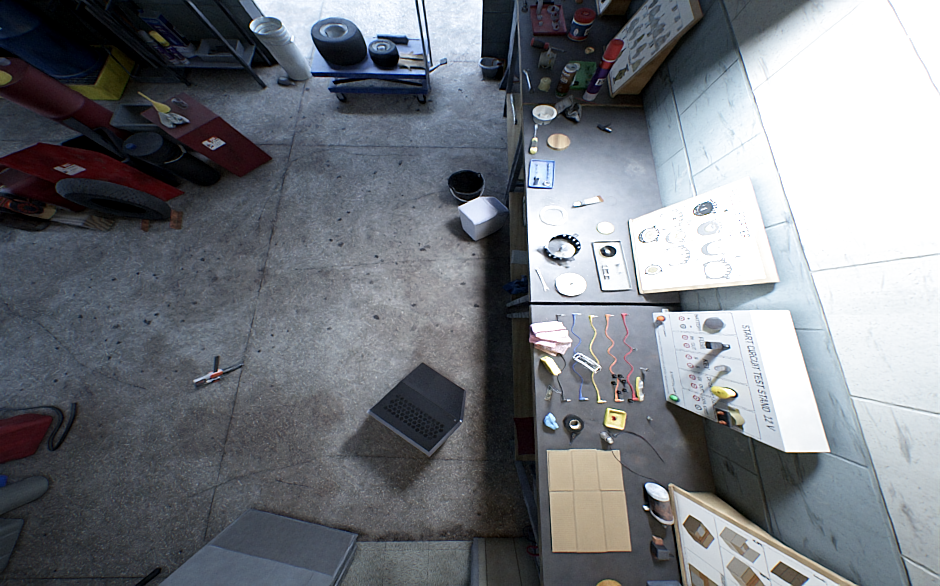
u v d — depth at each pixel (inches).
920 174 15.49
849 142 18.45
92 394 60.73
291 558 47.17
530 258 34.55
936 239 14.93
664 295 33.63
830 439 19.26
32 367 61.94
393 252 70.74
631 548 26.88
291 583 43.32
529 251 34.79
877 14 17.22
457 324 66.26
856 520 17.91
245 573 43.38
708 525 24.74
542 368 31.12
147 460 57.65
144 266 68.52
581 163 38.37
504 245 71.84
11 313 64.94
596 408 30.13
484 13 72.17
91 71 77.44
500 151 79.43
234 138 66.77
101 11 63.40
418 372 54.36
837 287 18.98
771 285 23.20
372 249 70.85
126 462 57.48
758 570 21.49
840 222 18.86
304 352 63.90
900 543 16.06
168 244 70.15
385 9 93.58
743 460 25.44
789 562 20.04
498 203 60.95
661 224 31.80
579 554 26.68
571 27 43.09
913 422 15.64
